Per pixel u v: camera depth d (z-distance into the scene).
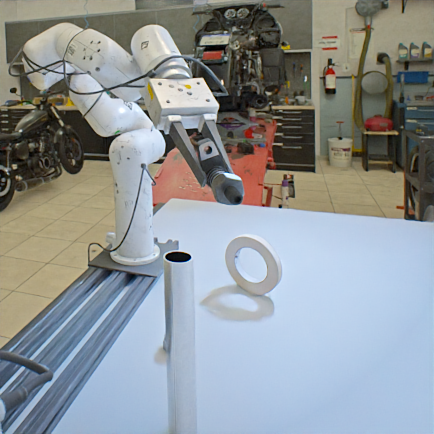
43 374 0.242
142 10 6.543
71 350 0.742
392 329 0.779
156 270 0.965
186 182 2.698
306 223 1.320
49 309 0.830
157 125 0.611
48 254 3.195
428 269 1.001
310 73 6.061
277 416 0.593
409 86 5.644
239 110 3.710
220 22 4.370
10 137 4.374
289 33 5.782
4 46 7.513
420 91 5.602
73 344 0.749
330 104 6.014
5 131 7.098
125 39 6.680
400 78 5.105
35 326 0.776
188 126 0.627
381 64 5.737
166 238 1.238
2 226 3.824
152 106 0.626
